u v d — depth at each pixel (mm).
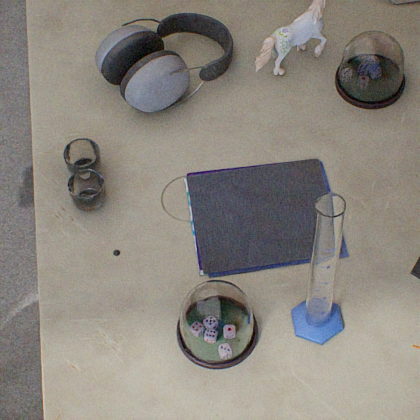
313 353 1257
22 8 2606
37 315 2132
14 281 2177
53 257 1339
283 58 1514
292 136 1436
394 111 1456
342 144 1427
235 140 1435
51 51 1532
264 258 1326
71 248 1345
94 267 1329
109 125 1454
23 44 2540
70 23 1562
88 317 1290
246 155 1420
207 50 1526
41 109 1473
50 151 1432
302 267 1322
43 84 1498
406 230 1349
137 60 1457
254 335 1267
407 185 1387
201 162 1416
